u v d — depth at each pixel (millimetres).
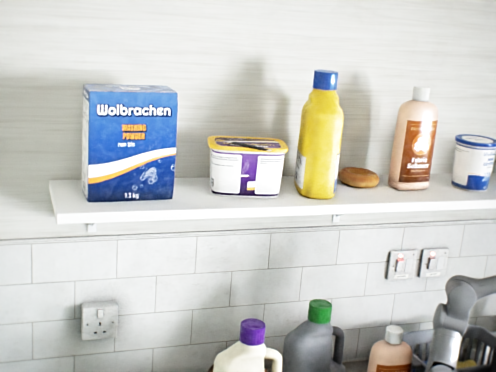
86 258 1725
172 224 1783
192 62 1681
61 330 1757
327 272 1960
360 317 2040
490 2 1893
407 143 1759
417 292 2081
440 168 1994
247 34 1705
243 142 1649
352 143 1881
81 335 1766
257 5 1692
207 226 1815
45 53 1570
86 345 1791
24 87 1576
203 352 1906
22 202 1647
